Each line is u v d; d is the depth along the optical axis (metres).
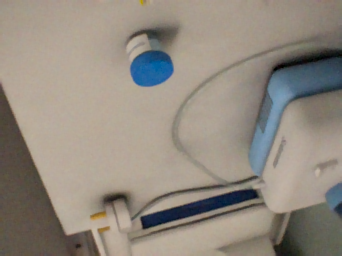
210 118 0.797
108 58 0.644
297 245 1.819
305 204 0.829
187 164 0.883
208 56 0.687
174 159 0.861
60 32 0.592
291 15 0.665
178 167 0.883
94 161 0.808
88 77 0.661
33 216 1.754
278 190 0.788
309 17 0.676
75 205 0.897
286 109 0.706
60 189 0.846
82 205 0.902
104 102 0.707
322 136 0.685
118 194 0.903
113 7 0.584
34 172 1.854
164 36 0.639
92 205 0.911
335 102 0.699
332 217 1.468
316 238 1.627
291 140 0.701
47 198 1.839
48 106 0.684
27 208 1.752
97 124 0.740
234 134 0.848
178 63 0.683
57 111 0.697
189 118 0.783
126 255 1.442
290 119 0.697
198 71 0.705
